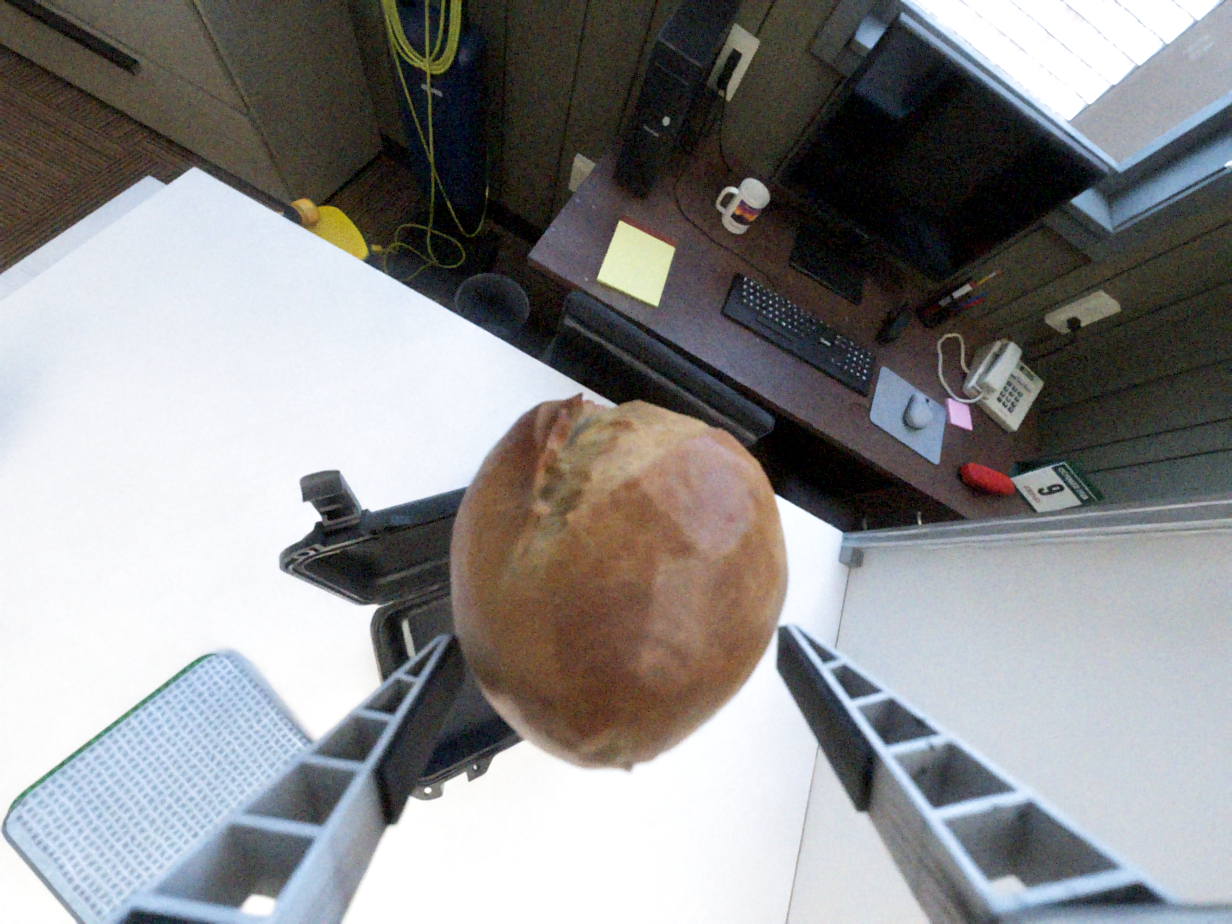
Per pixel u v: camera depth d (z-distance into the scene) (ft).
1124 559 1.368
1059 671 1.377
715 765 1.864
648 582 0.210
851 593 2.306
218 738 1.392
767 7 2.820
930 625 1.833
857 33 2.734
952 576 1.851
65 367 1.597
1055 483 3.266
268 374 1.802
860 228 3.257
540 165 4.592
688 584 0.215
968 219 2.934
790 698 2.063
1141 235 2.976
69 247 1.730
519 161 4.658
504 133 4.437
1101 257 3.181
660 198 3.252
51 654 1.356
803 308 3.361
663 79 2.430
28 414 1.522
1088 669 1.318
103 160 4.355
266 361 1.816
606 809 1.689
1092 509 1.436
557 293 5.551
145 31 3.309
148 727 1.351
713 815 1.800
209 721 1.398
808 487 4.405
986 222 2.909
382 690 0.252
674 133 2.669
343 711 1.536
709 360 2.905
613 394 2.575
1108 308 3.435
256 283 1.901
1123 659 1.260
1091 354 3.853
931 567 1.961
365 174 5.232
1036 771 1.310
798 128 3.334
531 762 1.662
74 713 1.332
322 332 1.923
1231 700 1.054
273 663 1.518
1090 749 1.230
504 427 2.045
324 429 1.803
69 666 1.361
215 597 1.525
